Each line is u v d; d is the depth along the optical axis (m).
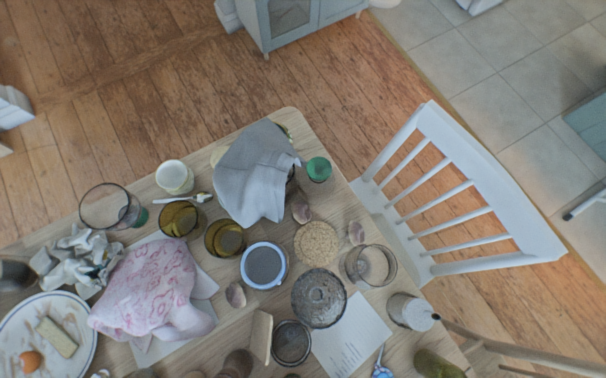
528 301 1.295
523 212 0.526
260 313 0.538
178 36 1.722
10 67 1.628
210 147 0.683
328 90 1.624
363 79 1.652
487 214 1.417
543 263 1.349
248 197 0.509
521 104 1.621
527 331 1.257
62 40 1.695
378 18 1.798
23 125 1.517
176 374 0.537
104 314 0.496
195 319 0.520
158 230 0.620
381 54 1.711
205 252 0.608
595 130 1.482
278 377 0.539
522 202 0.523
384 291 0.591
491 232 1.390
